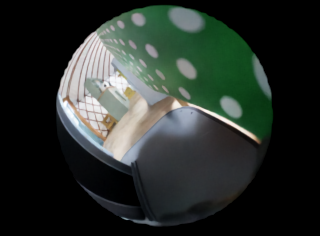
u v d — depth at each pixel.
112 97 1.889
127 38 0.065
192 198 0.096
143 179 0.194
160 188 0.149
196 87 0.062
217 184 0.090
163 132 0.282
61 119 0.071
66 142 0.068
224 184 0.080
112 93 1.881
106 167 0.148
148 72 0.133
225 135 0.144
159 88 0.169
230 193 0.054
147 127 0.911
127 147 0.912
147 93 1.085
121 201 0.088
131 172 0.211
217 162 0.121
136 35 0.050
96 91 1.655
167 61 0.062
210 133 0.173
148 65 0.104
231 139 0.128
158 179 0.171
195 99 0.081
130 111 1.922
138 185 0.178
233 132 0.133
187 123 0.241
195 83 0.059
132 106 2.131
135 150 0.315
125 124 1.536
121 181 0.149
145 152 0.271
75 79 1.149
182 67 0.055
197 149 0.170
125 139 1.094
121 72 0.907
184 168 0.157
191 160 0.161
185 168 0.156
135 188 0.161
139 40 0.057
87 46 0.782
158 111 0.988
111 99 1.894
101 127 2.182
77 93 1.469
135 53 0.096
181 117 0.274
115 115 2.068
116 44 0.111
